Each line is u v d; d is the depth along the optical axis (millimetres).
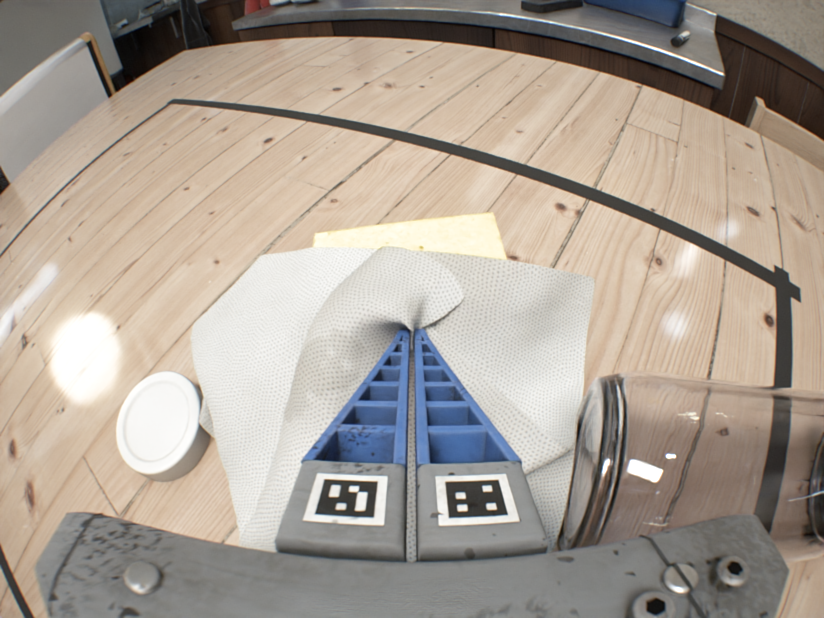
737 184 294
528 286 183
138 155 454
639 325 219
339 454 93
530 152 333
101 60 958
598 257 254
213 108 500
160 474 179
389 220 294
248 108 471
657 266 244
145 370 236
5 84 1172
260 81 537
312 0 837
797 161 322
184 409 201
